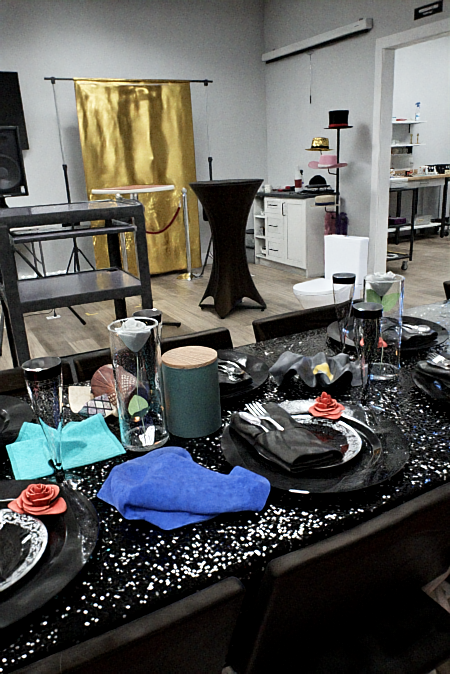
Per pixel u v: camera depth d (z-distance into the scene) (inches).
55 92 203.50
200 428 41.08
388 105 199.86
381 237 214.47
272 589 26.19
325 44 215.97
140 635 22.30
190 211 240.83
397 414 43.36
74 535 30.12
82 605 26.11
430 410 43.74
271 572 25.83
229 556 28.81
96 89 210.64
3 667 23.22
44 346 158.04
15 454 39.56
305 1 224.15
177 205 238.15
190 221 242.03
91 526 30.57
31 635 24.57
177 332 164.64
